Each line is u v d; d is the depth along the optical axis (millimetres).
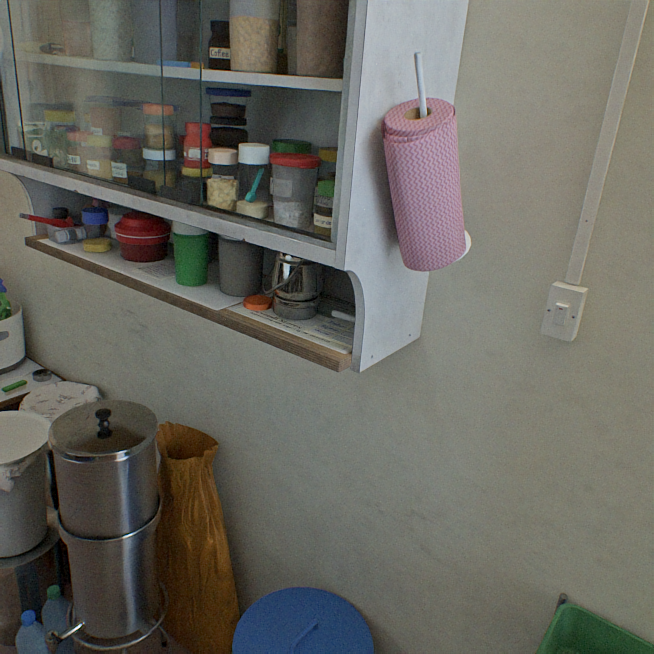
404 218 944
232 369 1675
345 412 1462
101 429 1475
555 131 1007
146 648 1947
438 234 959
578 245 1022
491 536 1302
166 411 1929
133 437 1457
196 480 1703
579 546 1182
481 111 1071
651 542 1094
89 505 1445
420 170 873
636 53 909
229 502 1853
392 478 1428
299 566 1730
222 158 1115
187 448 1824
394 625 1558
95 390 2090
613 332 1037
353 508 1534
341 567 1622
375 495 1476
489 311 1165
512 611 1321
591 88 957
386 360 1345
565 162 1010
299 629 1513
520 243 1093
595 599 1192
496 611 1348
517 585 1295
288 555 1747
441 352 1254
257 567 1856
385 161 919
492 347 1181
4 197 2191
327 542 1629
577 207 1018
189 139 1183
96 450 1399
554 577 1235
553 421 1146
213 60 1207
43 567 1858
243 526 1843
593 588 1188
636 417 1051
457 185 935
